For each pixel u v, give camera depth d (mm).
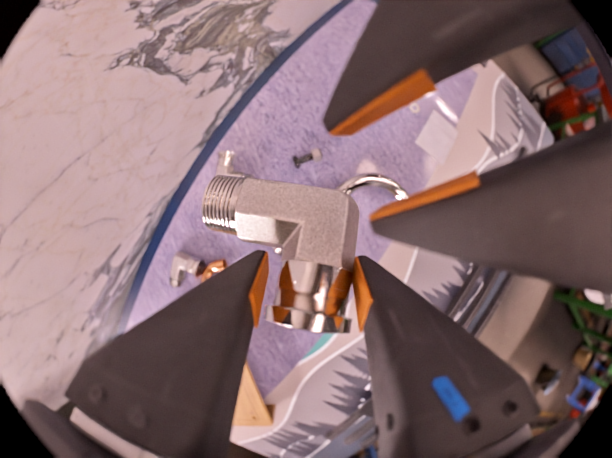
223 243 438
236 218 100
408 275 441
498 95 428
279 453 458
